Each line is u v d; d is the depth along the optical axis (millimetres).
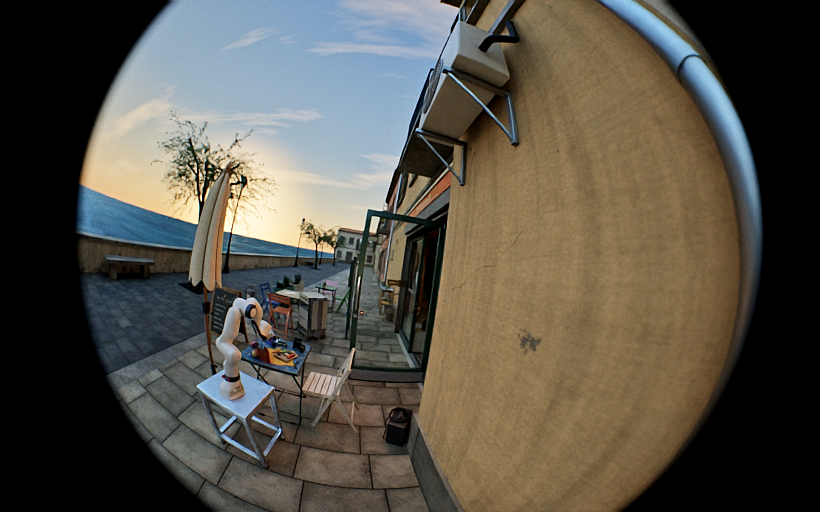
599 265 334
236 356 709
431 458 709
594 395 226
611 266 300
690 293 96
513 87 724
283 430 847
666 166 158
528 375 449
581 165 405
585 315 341
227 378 639
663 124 138
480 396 621
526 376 454
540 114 562
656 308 167
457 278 1091
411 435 1108
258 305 1075
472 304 880
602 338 274
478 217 973
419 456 854
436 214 2726
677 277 133
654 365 124
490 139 933
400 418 1306
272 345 1389
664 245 173
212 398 467
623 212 280
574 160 429
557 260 470
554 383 351
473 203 1049
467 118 1005
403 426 1195
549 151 530
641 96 171
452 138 1217
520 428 372
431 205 2848
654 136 172
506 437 398
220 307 1799
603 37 191
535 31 486
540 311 490
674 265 145
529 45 555
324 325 3281
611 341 249
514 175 719
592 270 351
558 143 488
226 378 634
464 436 596
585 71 319
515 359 526
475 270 917
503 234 750
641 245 230
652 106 151
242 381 796
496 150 869
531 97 604
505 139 796
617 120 265
